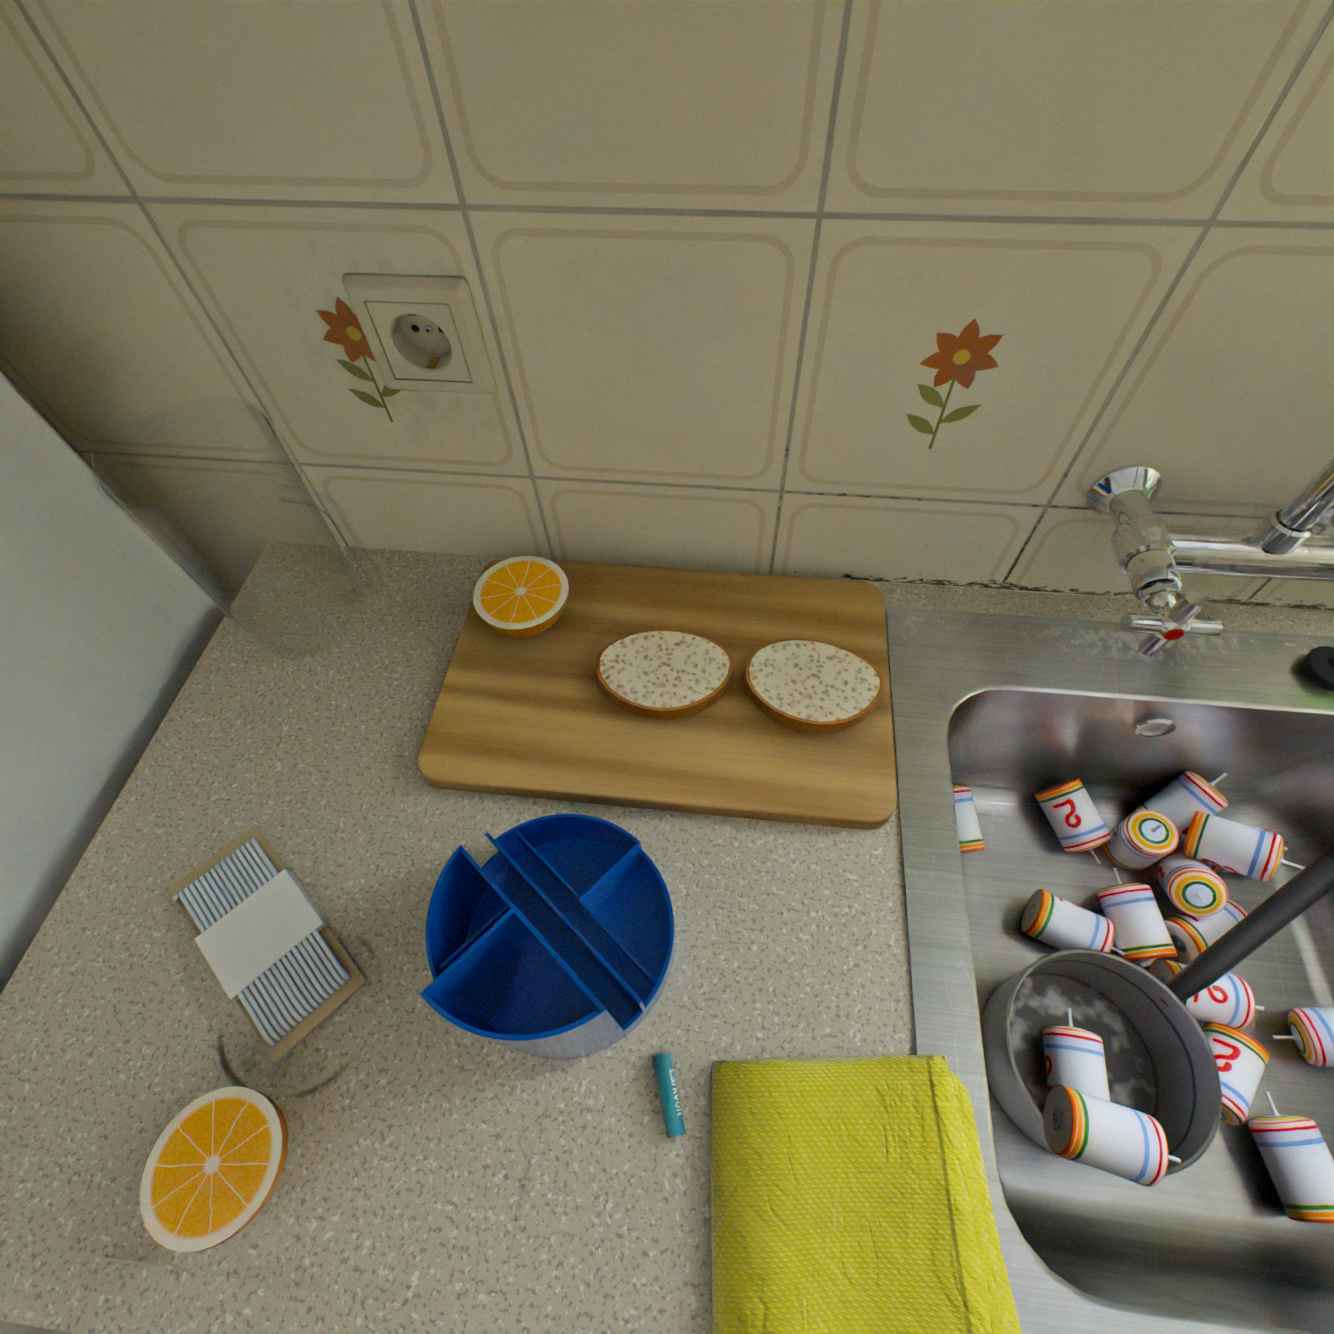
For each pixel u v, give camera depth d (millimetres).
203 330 484
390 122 366
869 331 431
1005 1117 525
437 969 386
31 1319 361
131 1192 389
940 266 395
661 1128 399
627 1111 404
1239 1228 483
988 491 524
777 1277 343
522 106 354
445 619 611
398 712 560
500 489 579
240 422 550
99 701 537
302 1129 404
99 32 348
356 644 599
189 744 548
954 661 568
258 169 393
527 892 474
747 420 495
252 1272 369
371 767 533
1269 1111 522
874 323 426
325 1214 382
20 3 342
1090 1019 556
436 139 370
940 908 460
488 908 469
